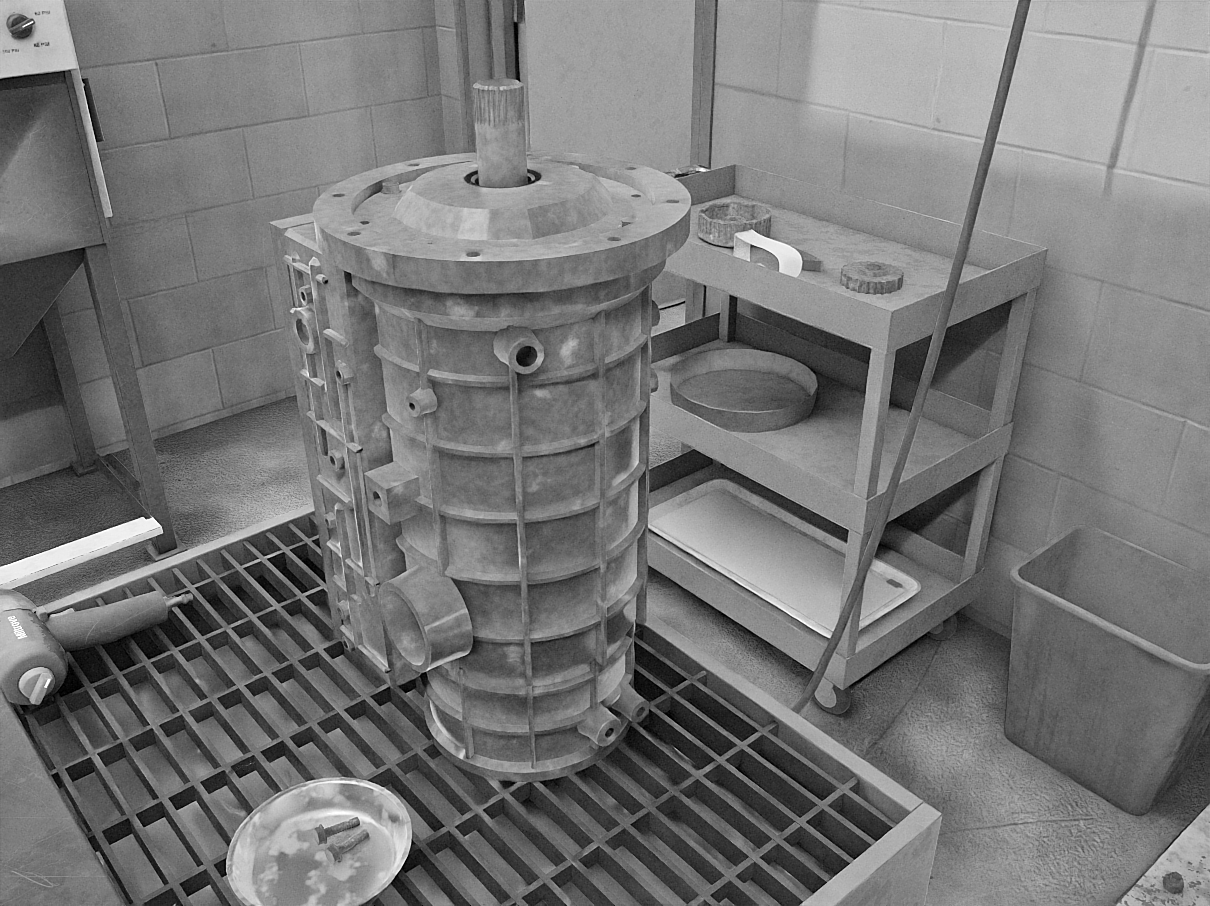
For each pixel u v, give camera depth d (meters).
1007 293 1.983
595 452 0.886
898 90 2.231
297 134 3.228
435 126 3.515
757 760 1.062
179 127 3.004
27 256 2.286
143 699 1.320
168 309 3.172
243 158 3.150
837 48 2.309
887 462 2.193
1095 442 2.152
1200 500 2.028
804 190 2.403
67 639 1.167
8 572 2.370
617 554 0.947
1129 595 2.118
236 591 1.411
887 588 2.418
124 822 1.002
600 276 0.774
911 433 1.828
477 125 0.836
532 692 0.986
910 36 2.172
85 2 2.745
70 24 2.742
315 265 0.852
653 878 1.092
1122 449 2.113
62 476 3.107
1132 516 2.143
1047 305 2.135
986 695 2.309
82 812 1.008
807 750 1.084
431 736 1.082
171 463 3.168
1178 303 1.943
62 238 2.318
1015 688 2.120
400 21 3.305
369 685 1.340
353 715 1.137
